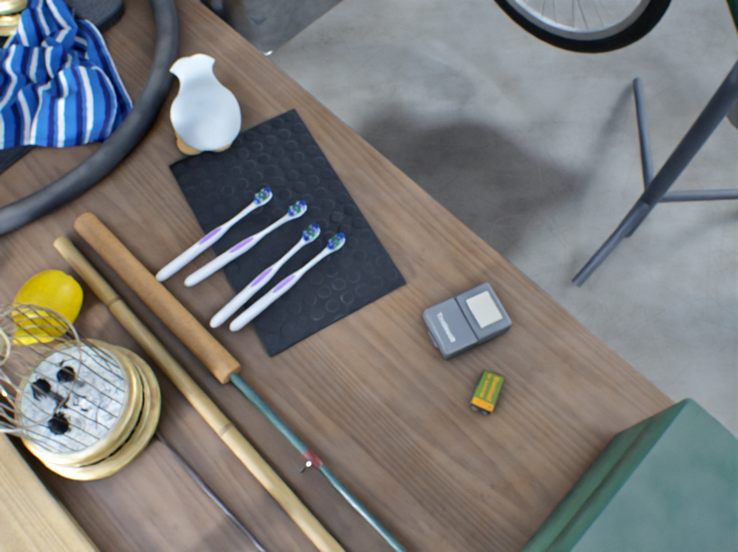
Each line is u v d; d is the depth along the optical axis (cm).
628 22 154.9
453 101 187.2
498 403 78.9
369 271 85.1
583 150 181.2
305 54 193.2
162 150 92.4
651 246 170.0
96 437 68.6
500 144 181.7
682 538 55.3
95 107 92.6
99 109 93.0
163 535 72.7
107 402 71.0
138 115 90.7
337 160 92.1
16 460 74.0
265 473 73.7
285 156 91.8
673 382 155.9
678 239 170.9
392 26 197.8
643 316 162.4
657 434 59.1
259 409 76.8
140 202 89.1
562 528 62.5
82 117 92.4
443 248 86.9
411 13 199.9
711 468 57.6
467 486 75.2
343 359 80.8
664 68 193.1
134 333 80.0
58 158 91.7
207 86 86.9
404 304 83.8
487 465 76.1
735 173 179.1
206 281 84.7
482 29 197.7
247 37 190.6
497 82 190.0
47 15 98.9
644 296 164.5
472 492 74.9
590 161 179.9
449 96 187.9
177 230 87.5
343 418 78.0
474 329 79.8
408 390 79.4
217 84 89.2
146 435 74.5
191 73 91.1
